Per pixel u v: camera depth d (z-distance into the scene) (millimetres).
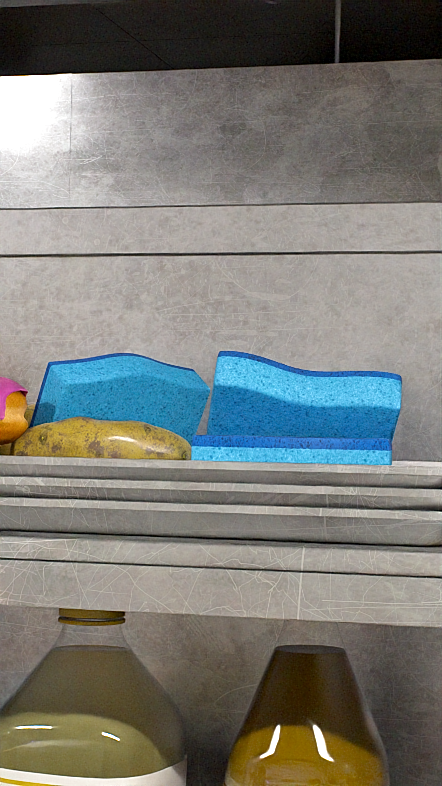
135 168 2724
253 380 860
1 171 2787
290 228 1054
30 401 1100
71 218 1094
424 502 779
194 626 1065
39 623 1093
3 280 1108
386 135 2615
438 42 3063
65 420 910
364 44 3091
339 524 790
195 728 1063
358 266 1045
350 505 790
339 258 1048
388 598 761
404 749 1027
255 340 1061
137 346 1082
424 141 2598
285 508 791
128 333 1084
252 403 864
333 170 2636
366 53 3162
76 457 820
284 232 1055
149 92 2722
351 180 2627
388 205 1038
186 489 804
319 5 2821
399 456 1034
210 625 1062
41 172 2768
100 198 2739
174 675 1067
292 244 1053
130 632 1076
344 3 2805
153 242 1078
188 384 974
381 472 779
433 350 1030
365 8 2834
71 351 1094
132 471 818
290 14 2885
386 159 2613
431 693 1023
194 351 1071
